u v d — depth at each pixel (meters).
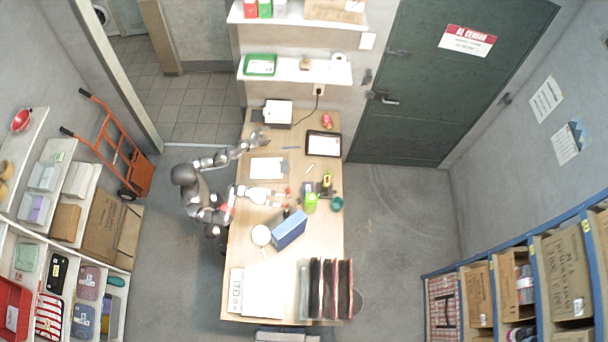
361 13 1.234
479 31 1.429
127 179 2.396
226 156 1.572
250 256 1.705
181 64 3.298
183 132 3.019
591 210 0.837
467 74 1.756
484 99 1.950
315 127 2.135
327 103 2.150
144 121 2.449
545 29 1.279
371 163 2.930
